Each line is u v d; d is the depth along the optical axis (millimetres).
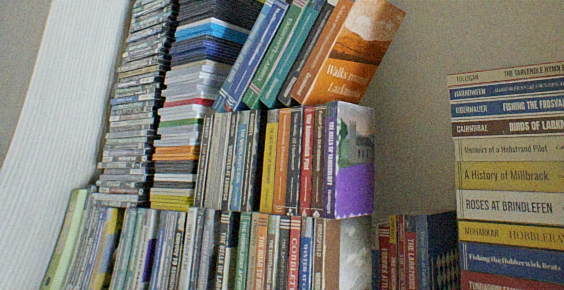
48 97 1075
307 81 749
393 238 761
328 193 662
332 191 658
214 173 829
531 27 857
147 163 981
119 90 1115
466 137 702
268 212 726
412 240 743
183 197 866
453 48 943
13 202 1001
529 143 645
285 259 674
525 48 853
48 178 1051
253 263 708
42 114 1060
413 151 935
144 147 979
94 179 1128
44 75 1076
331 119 695
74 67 1133
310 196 686
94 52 1180
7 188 996
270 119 781
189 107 915
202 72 938
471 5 945
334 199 652
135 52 1121
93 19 1192
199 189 838
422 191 900
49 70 1086
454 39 947
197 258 784
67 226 1040
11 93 1096
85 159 1119
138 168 985
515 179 644
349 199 679
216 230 793
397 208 923
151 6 1145
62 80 1105
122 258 910
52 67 1092
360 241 711
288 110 759
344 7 744
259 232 712
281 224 697
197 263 781
